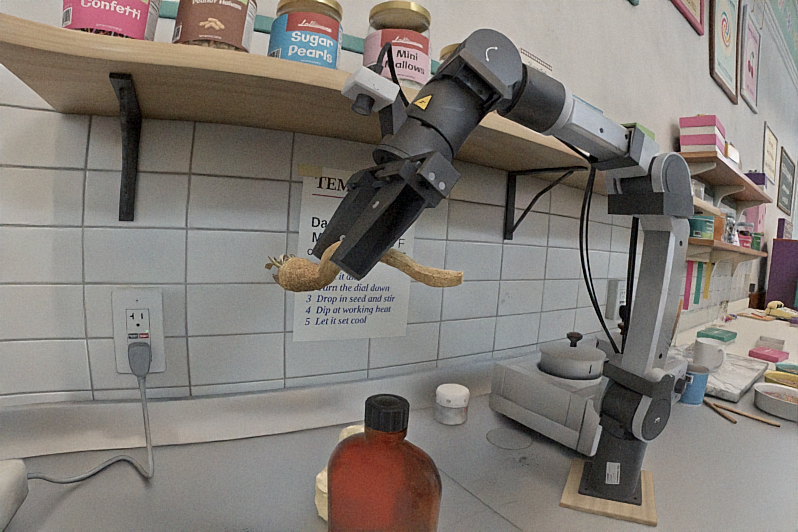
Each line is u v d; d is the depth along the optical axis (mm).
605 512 418
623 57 1094
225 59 337
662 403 415
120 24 319
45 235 432
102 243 477
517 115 359
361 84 291
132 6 324
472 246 816
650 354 429
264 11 554
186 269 547
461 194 786
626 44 1103
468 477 528
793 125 2980
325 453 573
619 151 385
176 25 371
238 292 590
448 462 569
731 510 402
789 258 2285
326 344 675
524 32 847
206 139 537
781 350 1134
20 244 416
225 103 441
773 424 622
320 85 391
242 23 391
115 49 282
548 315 973
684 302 1446
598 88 1021
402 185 274
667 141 1299
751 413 682
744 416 670
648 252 451
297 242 630
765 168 2366
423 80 509
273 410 607
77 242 457
